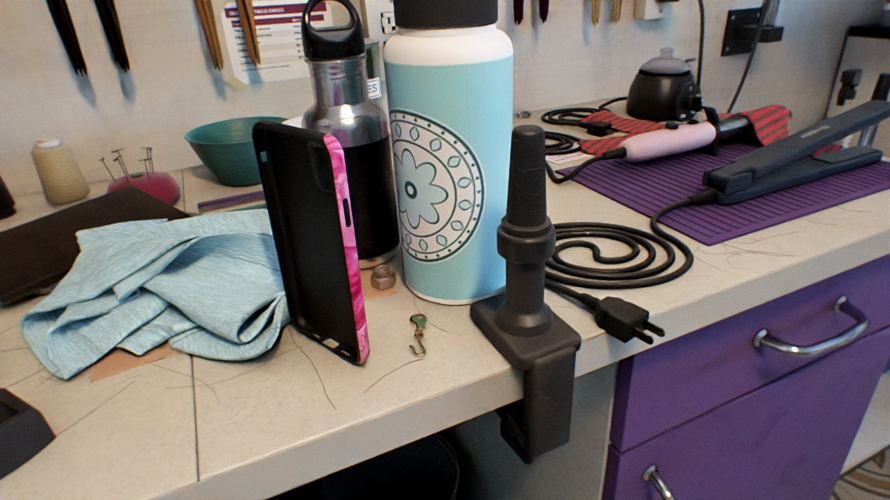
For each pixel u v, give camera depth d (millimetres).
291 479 305
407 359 360
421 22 332
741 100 1209
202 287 397
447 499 1007
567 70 976
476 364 352
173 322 388
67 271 461
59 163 613
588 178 640
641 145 638
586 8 942
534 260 329
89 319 396
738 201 554
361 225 445
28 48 635
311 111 419
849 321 619
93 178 718
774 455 679
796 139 583
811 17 1201
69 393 343
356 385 339
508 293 355
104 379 354
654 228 509
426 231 390
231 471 285
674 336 416
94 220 520
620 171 657
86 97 679
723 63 1139
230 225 455
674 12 989
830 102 1335
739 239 493
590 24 958
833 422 723
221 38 718
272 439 302
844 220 519
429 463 1018
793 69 1244
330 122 407
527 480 733
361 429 313
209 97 740
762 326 535
